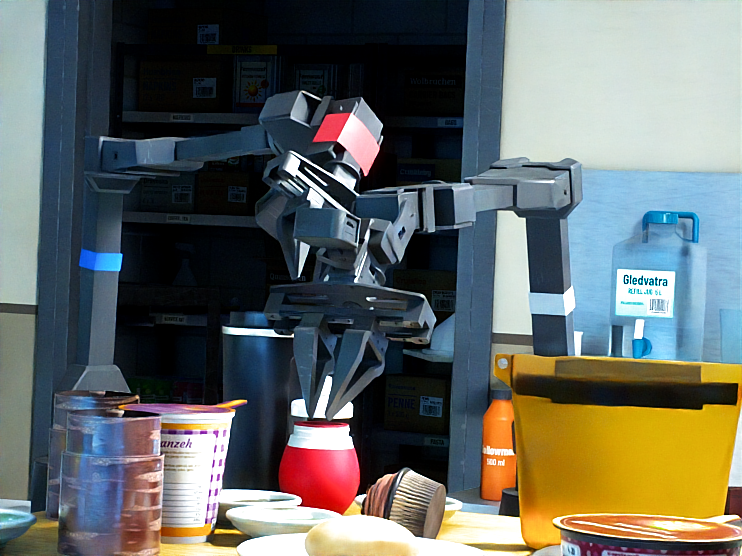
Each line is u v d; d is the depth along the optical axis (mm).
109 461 1647
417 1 8250
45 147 4758
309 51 7932
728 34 4116
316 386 1857
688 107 4150
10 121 4811
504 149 4312
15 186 4807
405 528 1759
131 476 1652
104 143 2390
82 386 2426
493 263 4312
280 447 2004
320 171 2146
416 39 8253
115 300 2465
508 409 3942
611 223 4201
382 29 8313
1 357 4827
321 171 2146
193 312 8191
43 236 4763
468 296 4335
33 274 4789
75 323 4766
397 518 1758
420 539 1685
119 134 8277
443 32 8205
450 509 1880
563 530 1509
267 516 1818
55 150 4748
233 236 8600
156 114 8212
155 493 1670
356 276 1860
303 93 2254
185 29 8249
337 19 8395
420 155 8250
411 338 1862
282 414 2002
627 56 4201
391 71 8299
